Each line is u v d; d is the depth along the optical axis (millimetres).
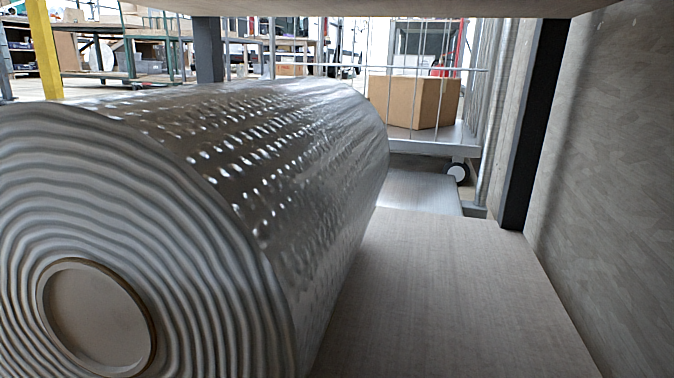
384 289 485
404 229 663
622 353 387
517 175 645
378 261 553
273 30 1361
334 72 10009
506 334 411
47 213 200
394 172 1256
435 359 373
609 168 458
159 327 207
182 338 204
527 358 378
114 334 221
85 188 187
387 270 530
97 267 202
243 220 174
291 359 185
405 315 436
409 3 469
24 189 198
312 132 310
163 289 196
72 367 240
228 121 231
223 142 206
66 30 4506
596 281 457
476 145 1303
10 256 220
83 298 218
